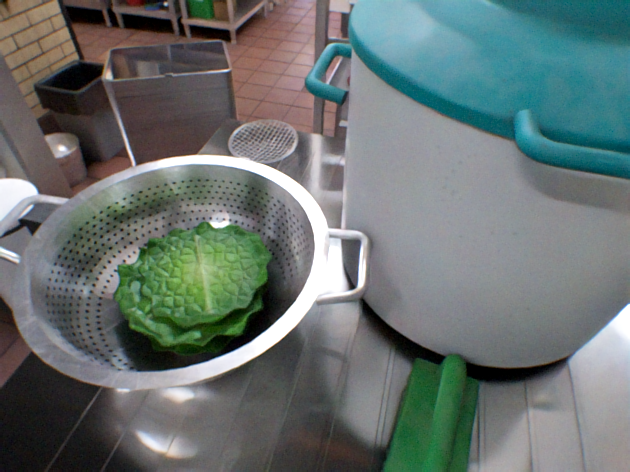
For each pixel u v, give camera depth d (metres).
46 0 2.042
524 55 0.243
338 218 0.577
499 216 0.273
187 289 0.405
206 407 0.390
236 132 0.696
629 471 0.359
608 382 0.415
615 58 0.238
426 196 0.299
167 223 0.490
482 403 0.397
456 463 0.325
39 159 1.585
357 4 0.352
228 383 0.407
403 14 0.299
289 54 3.164
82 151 2.130
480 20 0.276
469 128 0.247
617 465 0.362
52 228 0.391
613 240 0.264
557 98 0.226
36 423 0.377
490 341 0.370
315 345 0.438
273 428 0.378
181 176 0.474
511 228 0.275
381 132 0.309
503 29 0.265
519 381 0.414
